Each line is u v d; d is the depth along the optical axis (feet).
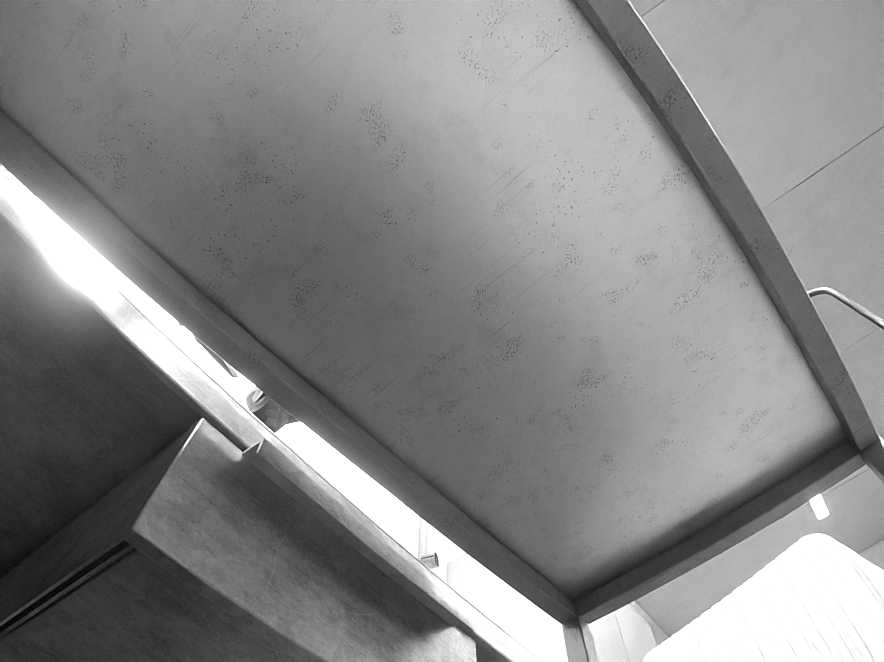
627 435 1.884
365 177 1.469
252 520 1.586
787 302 1.546
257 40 1.305
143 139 1.412
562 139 1.424
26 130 1.388
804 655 2.727
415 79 1.354
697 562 2.077
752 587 3.269
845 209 8.383
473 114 1.395
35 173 1.358
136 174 1.456
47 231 1.488
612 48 1.282
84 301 1.491
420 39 1.310
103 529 1.462
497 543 2.098
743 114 7.731
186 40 1.299
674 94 1.284
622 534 2.118
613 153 1.440
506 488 1.997
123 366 1.650
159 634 1.496
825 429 1.887
